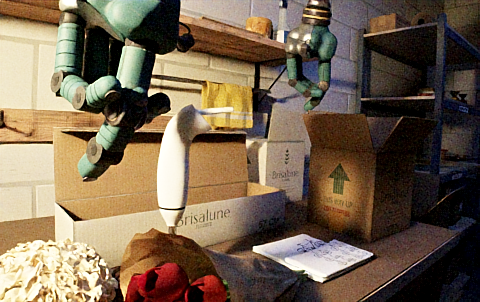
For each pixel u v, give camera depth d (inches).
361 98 74.45
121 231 23.71
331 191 35.59
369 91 80.92
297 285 19.66
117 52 16.58
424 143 108.60
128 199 30.50
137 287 13.03
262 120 54.13
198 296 13.04
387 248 30.22
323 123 34.67
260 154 44.30
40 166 34.70
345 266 24.44
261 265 17.10
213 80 49.50
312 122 35.85
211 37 39.70
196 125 21.05
